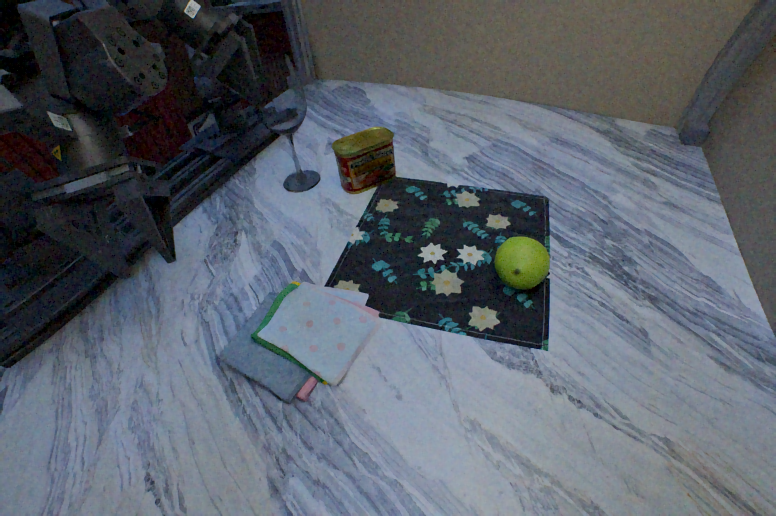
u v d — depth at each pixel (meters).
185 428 0.353
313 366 0.373
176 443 0.342
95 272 0.481
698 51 0.613
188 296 0.483
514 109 0.801
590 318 0.409
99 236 0.334
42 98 0.281
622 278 0.445
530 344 0.394
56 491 0.319
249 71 0.462
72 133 0.285
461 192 0.593
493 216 0.546
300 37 0.920
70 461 0.336
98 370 0.407
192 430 0.351
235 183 0.672
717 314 0.394
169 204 0.363
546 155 0.657
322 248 0.528
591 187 0.582
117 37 0.266
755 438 0.305
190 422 0.357
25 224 0.421
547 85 0.778
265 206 0.611
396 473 0.314
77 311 0.471
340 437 0.341
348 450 0.332
